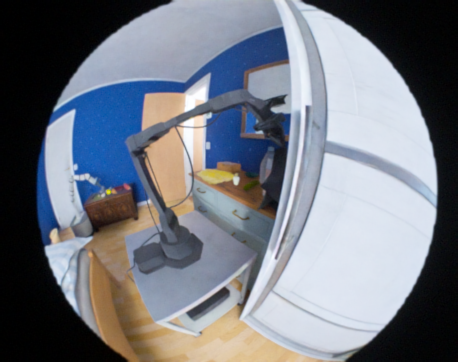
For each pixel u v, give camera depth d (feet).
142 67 2.651
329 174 0.606
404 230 0.196
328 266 0.681
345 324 0.371
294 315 0.980
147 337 0.791
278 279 1.101
